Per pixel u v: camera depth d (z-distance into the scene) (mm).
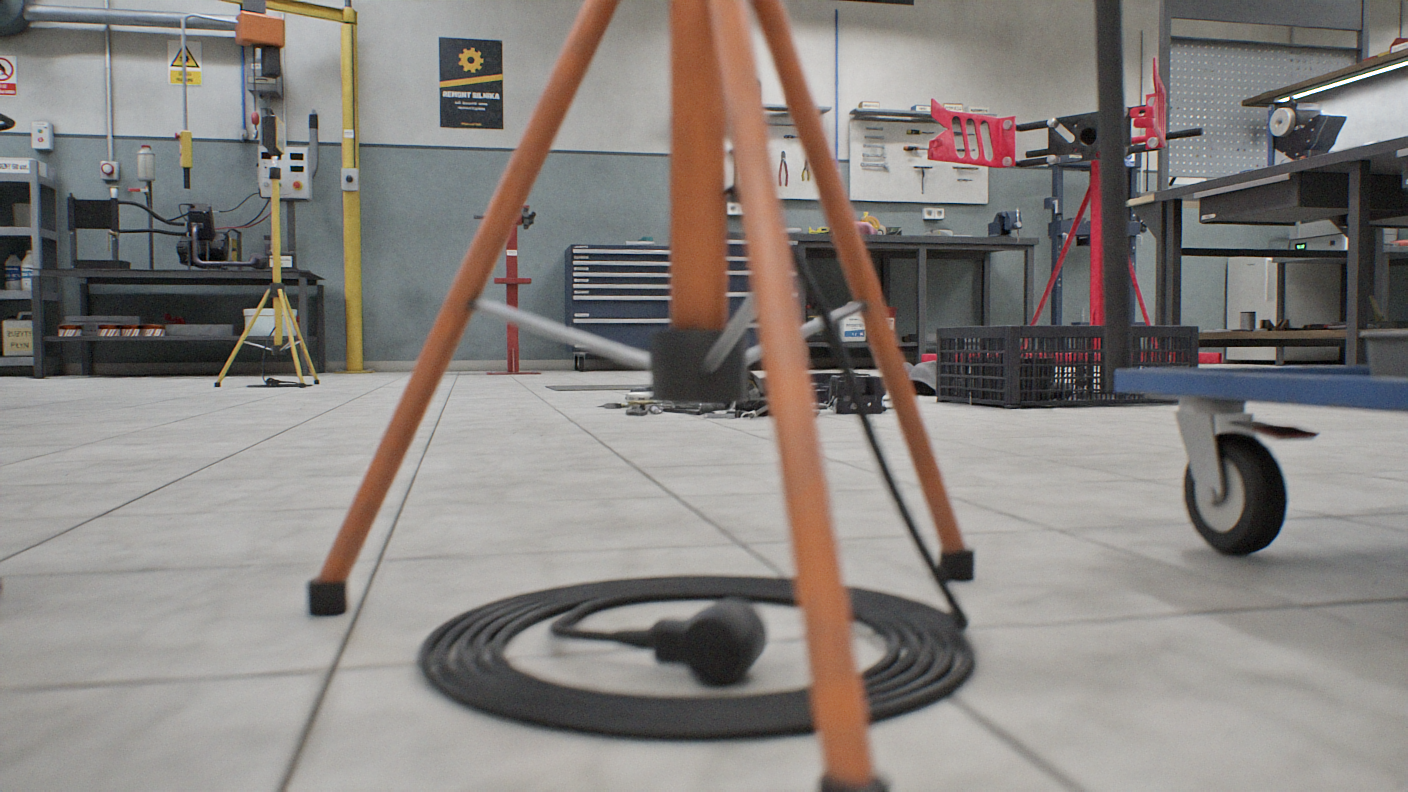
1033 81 8171
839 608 392
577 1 7421
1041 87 8187
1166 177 5227
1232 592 739
